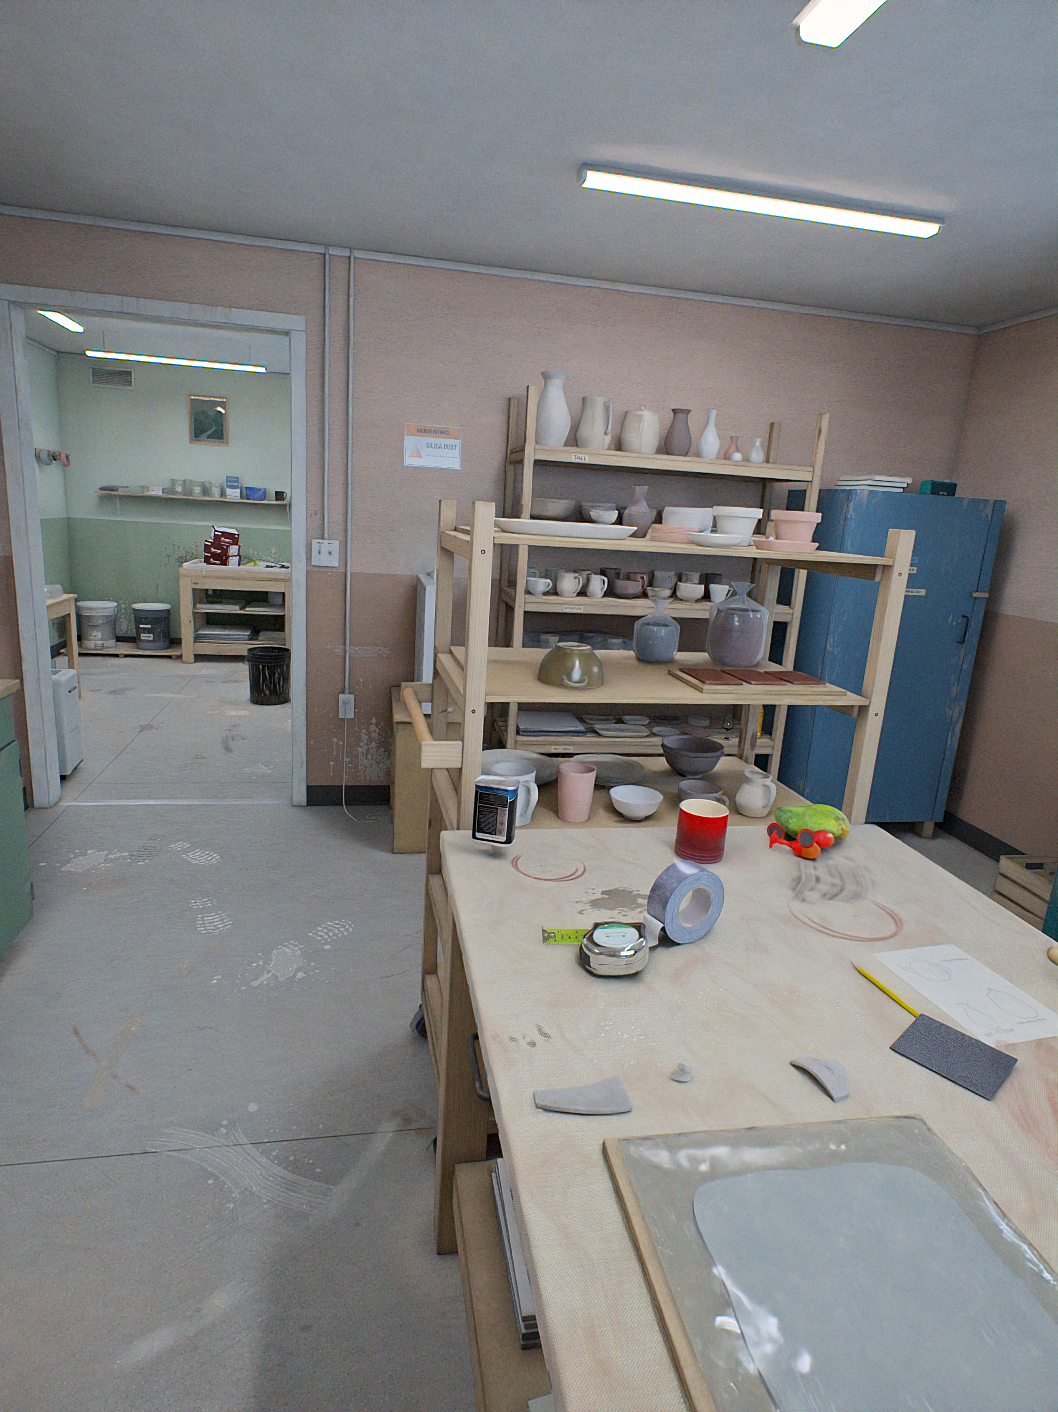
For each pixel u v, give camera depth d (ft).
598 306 11.624
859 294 11.383
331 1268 5.099
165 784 13.105
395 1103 6.525
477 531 4.763
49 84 6.835
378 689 12.392
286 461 23.244
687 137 7.027
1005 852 12.069
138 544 23.046
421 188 8.574
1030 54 5.498
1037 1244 2.295
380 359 11.252
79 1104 6.297
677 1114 2.703
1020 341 11.969
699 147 7.201
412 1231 5.394
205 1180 5.684
